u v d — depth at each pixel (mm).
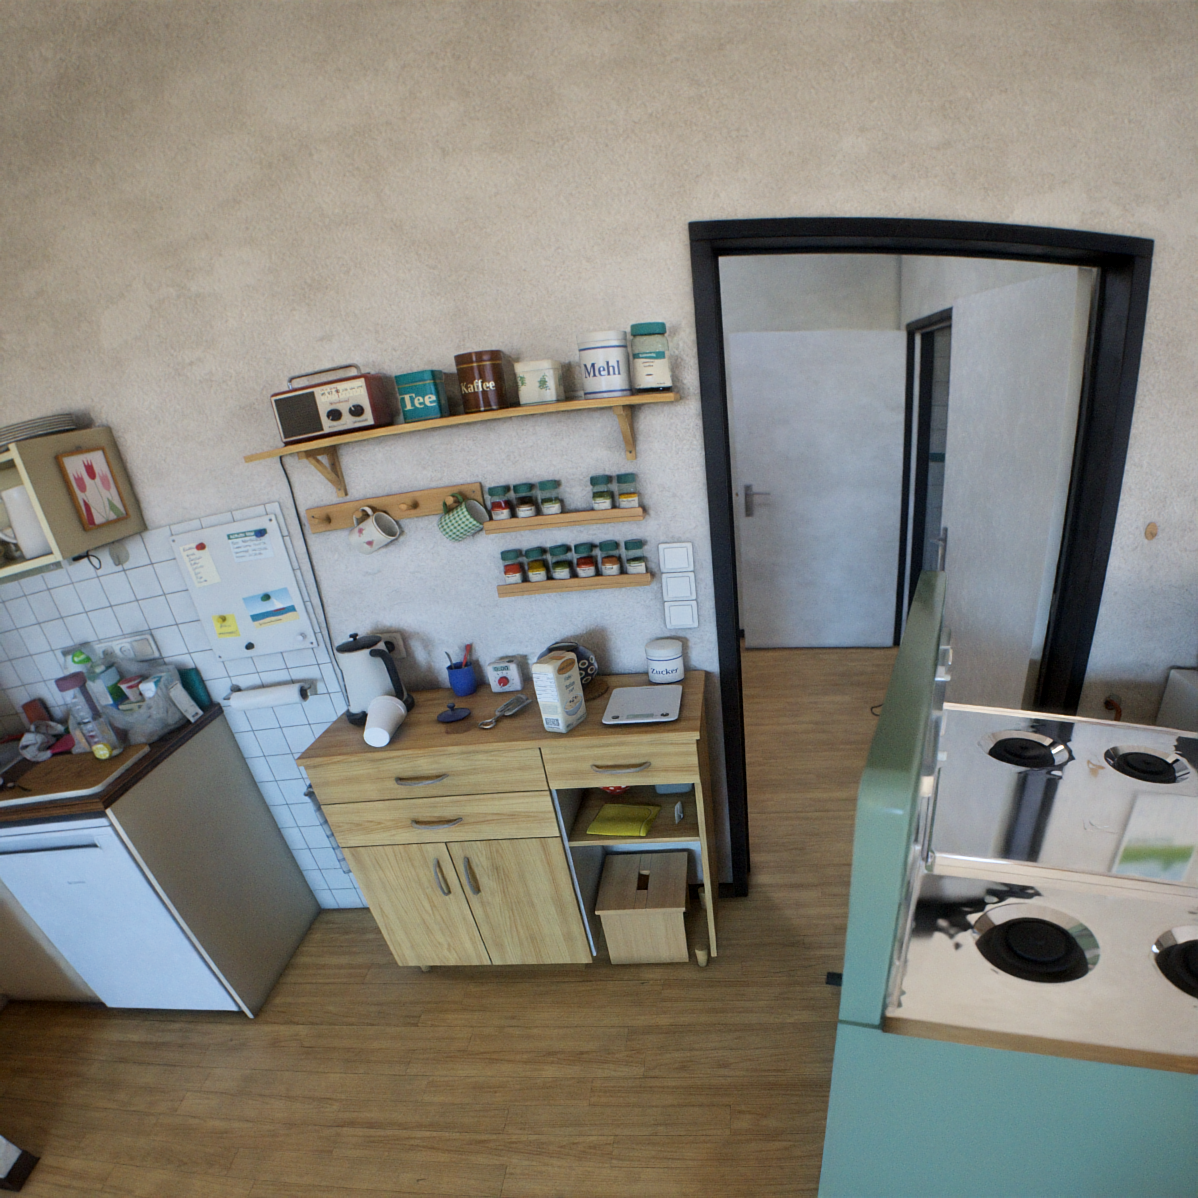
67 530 1342
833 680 4011
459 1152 1746
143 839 1687
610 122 1028
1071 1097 913
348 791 1745
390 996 2200
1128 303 1236
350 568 1724
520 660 1925
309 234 1149
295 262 1189
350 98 951
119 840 1629
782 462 3668
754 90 982
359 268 1215
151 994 2058
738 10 863
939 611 1143
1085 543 1697
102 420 1387
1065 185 1077
